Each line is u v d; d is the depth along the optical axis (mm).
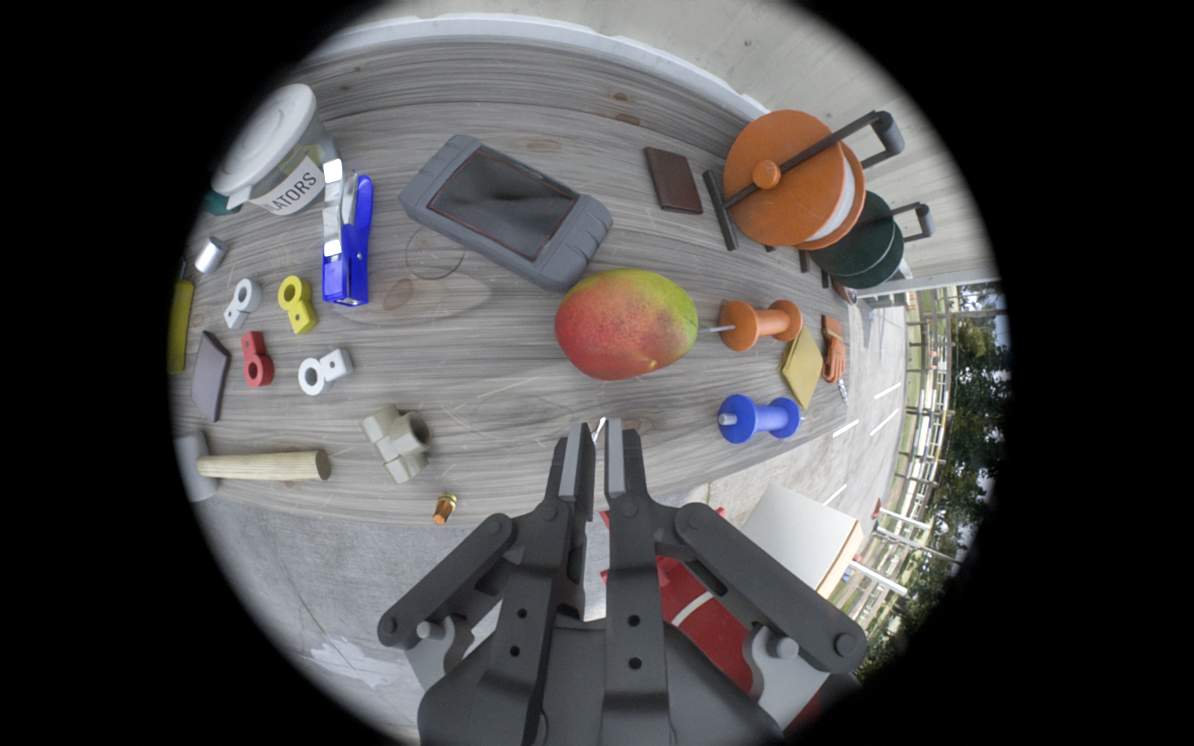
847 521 961
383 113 188
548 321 273
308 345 191
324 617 702
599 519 1229
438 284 237
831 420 479
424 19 96
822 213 195
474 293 249
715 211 338
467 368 250
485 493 258
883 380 2720
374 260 212
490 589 62
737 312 296
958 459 11095
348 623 761
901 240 243
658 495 323
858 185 177
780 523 1355
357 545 848
